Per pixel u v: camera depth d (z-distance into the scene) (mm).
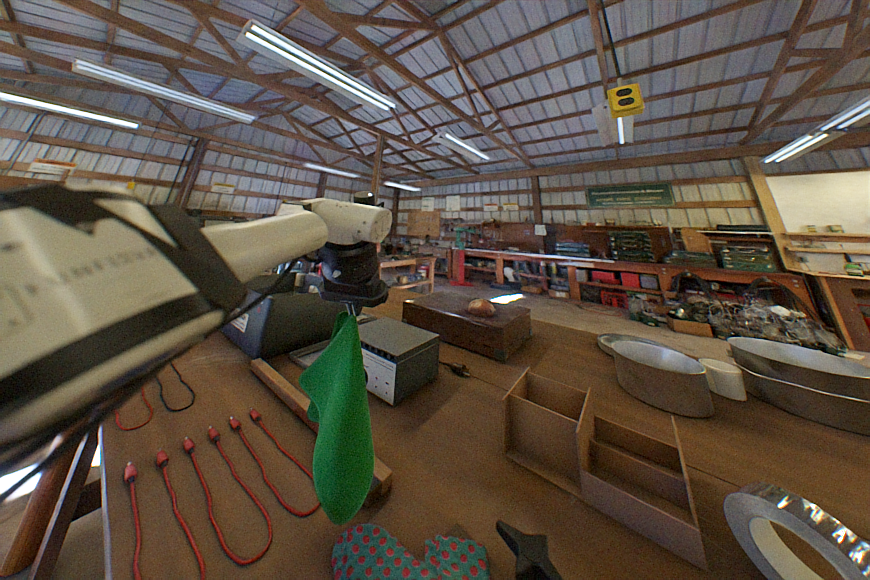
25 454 114
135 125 3143
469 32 3467
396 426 551
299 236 263
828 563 343
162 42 2274
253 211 5356
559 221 5538
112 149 3959
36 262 111
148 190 4217
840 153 3633
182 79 3501
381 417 576
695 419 610
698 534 340
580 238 5166
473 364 823
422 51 3891
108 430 511
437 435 531
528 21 3183
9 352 95
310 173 6484
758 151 3966
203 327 130
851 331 2790
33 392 91
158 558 321
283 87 3076
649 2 2767
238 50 3573
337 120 5403
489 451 497
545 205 5770
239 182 5244
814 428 595
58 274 111
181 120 4698
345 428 383
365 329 796
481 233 6038
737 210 4057
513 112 4699
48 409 92
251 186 5402
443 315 1008
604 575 321
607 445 519
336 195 6971
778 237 3638
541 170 5881
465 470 456
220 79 4353
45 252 114
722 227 3972
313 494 405
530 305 3988
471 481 436
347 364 424
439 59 3962
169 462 449
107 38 2931
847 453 527
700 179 4386
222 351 843
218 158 5040
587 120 4512
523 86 4113
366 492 374
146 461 449
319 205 374
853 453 527
